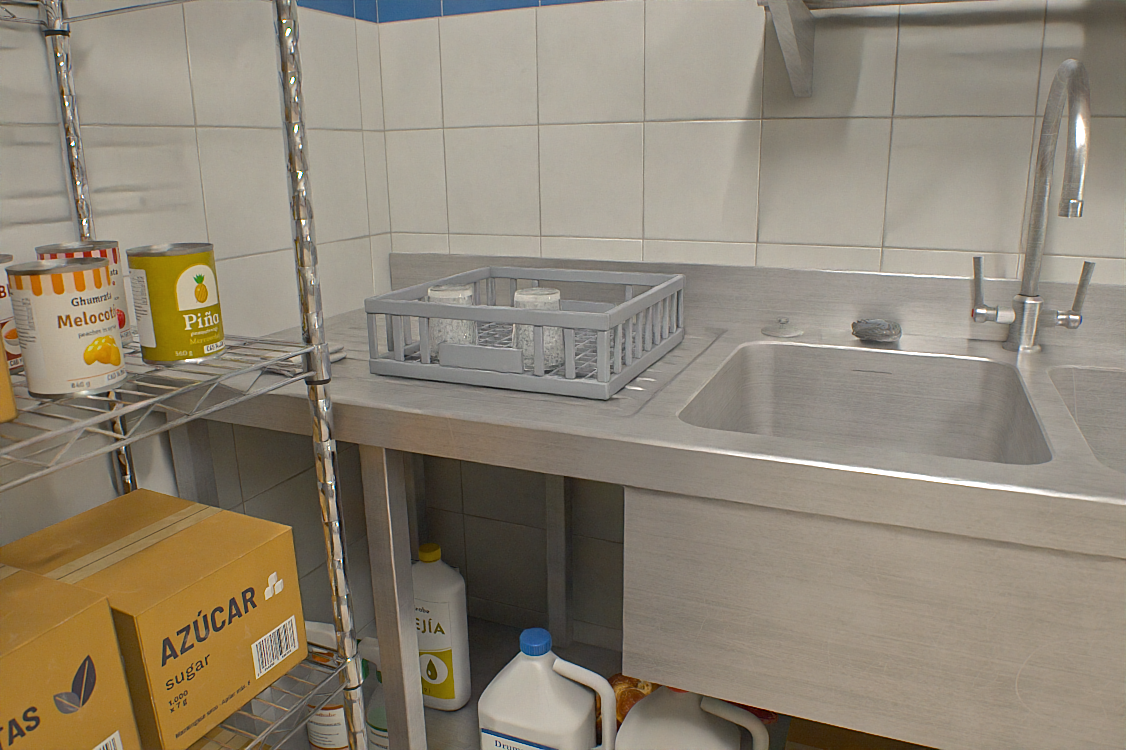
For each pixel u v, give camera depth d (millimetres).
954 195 1205
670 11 1303
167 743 800
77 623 685
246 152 1258
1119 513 649
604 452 833
